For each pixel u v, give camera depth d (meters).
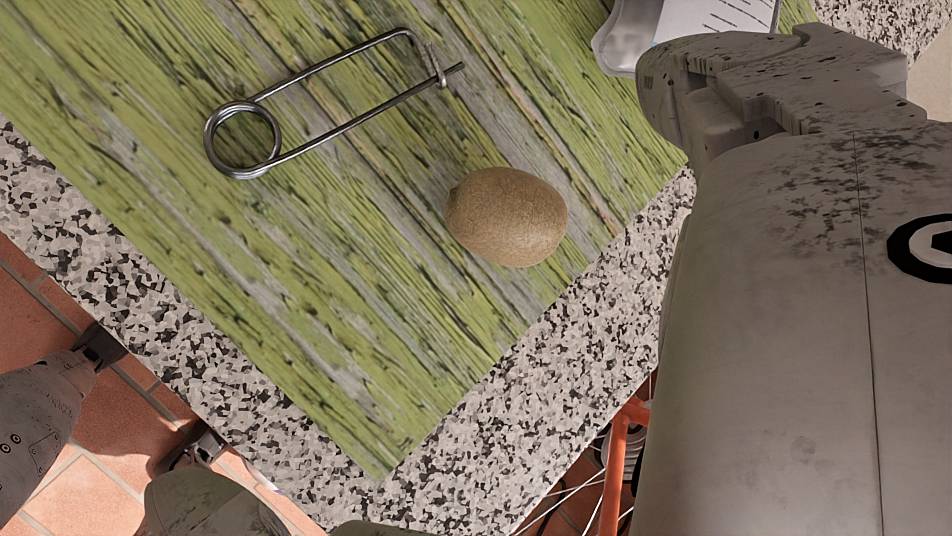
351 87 0.259
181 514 0.096
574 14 0.297
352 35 0.259
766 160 0.065
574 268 0.301
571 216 0.299
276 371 0.251
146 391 1.046
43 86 0.219
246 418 0.249
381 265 0.266
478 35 0.279
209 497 0.099
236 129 0.243
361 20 0.260
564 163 0.297
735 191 0.063
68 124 0.222
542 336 0.297
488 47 0.281
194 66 0.237
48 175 0.222
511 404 0.292
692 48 0.124
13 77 0.216
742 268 0.053
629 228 0.313
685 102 0.109
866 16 0.372
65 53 0.221
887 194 0.053
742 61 0.105
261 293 0.248
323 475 0.260
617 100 0.307
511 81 0.286
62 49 0.221
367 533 0.082
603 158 0.305
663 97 0.133
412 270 0.271
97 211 0.228
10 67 0.215
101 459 1.022
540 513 1.330
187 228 0.238
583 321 0.305
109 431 1.025
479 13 0.279
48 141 0.220
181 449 1.027
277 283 0.250
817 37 0.104
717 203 0.063
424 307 0.273
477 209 0.237
